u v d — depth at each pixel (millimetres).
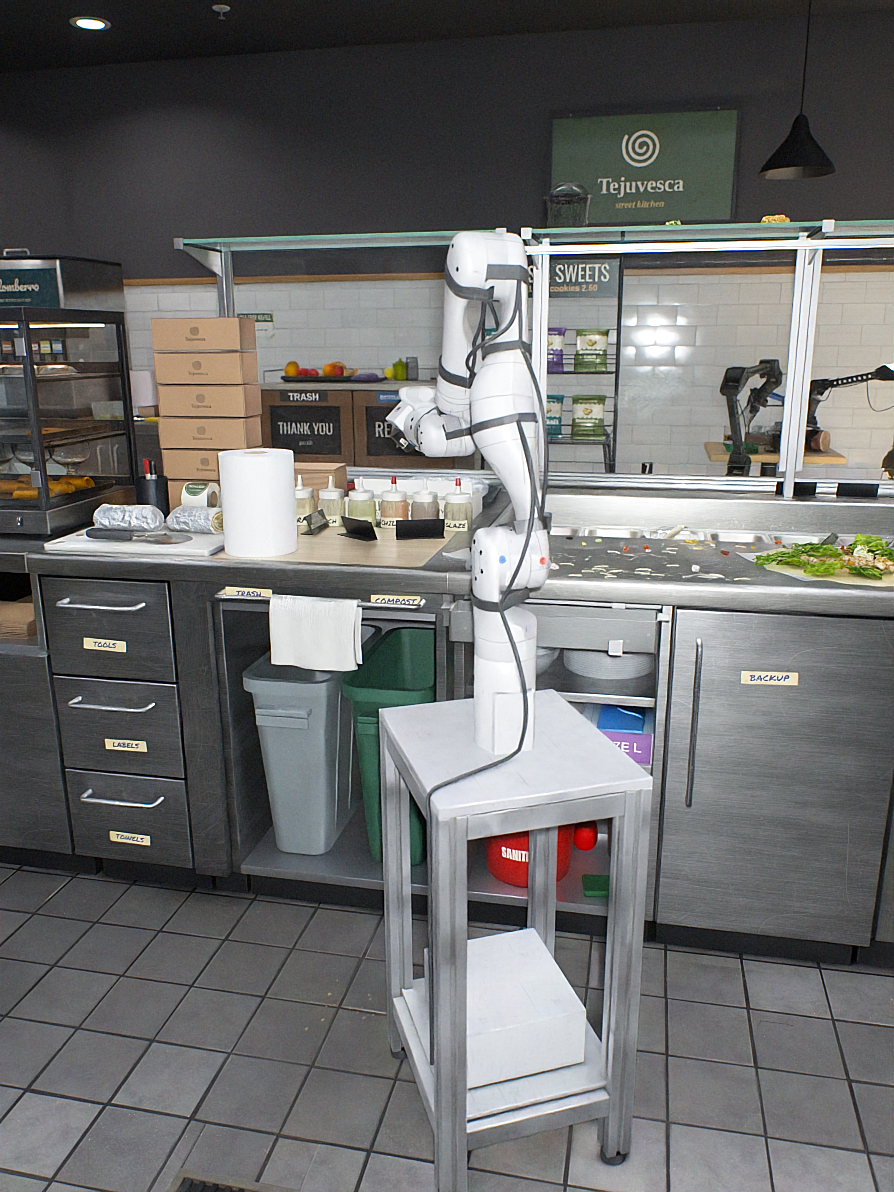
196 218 5250
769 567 1798
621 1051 1420
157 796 2089
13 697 2100
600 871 2088
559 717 1515
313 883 2177
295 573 1845
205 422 2380
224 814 2075
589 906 1964
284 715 2011
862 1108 1591
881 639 1673
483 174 4877
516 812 1258
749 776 1791
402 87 4846
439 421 1546
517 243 1317
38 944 2039
